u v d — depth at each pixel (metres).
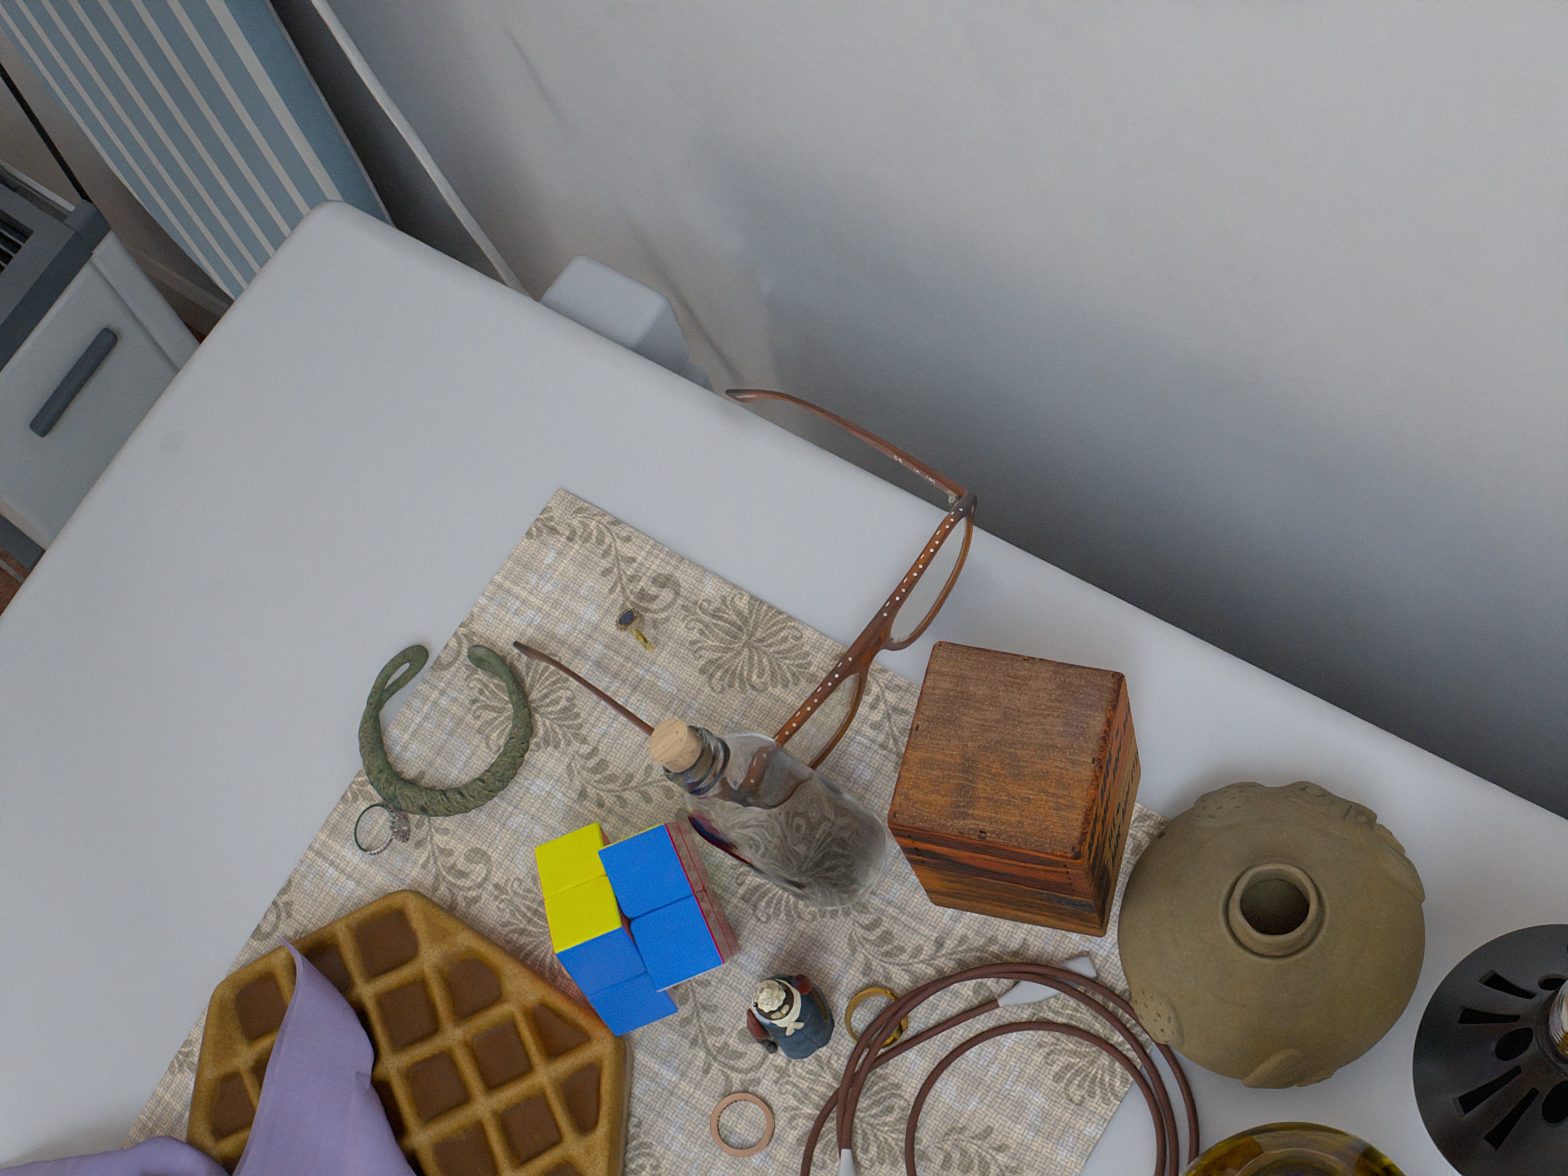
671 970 0.597
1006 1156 0.618
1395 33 0.581
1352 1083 0.631
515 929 0.651
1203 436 0.875
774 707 0.690
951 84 0.731
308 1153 0.587
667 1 0.783
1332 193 0.669
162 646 0.701
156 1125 0.612
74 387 1.273
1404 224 0.663
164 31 0.885
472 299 0.774
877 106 0.773
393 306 0.773
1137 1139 0.623
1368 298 0.713
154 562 0.718
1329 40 0.600
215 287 1.650
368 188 0.982
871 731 0.686
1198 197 0.714
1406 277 0.690
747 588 0.713
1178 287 0.776
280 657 0.700
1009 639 0.704
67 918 0.648
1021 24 0.675
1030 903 0.628
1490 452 0.761
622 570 0.714
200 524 0.726
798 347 1.028
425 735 0.684
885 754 0.682
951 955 0.649
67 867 0.658
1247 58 0.628
